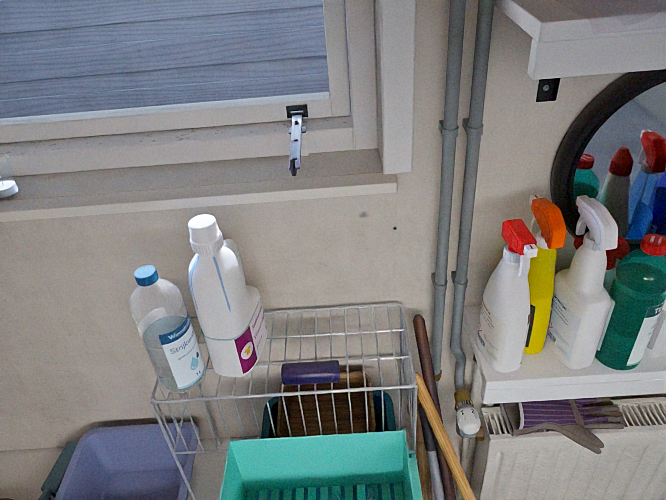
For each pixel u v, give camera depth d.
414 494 0.938
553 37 0.594
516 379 0.949
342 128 0.968
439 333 1.100
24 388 1.248
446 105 0.811
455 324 1.087
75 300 1.086
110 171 1.002
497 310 0.896
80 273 1.043
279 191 0.893
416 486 0.949
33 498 1.281
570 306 0.899
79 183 0.973
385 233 0.996
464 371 1.180
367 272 1.052
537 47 0.602
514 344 0.914
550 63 0.612
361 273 1.053
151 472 1.307
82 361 1.195
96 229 0.982
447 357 1.204
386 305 1.079
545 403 1.179
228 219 0.972
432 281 1.048
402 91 0.821
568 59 0.609
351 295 1.088
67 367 1.207
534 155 0.903
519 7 0.648
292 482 1.034
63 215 0.915
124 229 0.982
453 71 0.775
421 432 1.197
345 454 0.979
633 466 1.266
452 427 1.363
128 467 1.317
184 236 0.994
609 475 1.288
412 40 0.776
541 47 0.601
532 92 0.837
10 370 1.210
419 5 0.759
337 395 1.197
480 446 1.304
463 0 0.719
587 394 0.974
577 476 1.301
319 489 1.059
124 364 1.203
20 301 1.085
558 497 1.347
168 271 1.043
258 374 1.230
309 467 1.003
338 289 1.078
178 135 1.000
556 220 0.830
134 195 0.920
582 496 1.345
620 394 0.975
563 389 0.965
